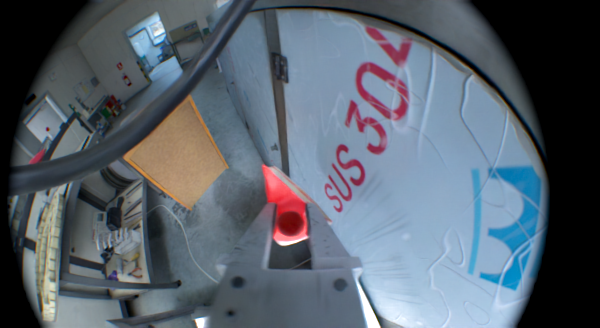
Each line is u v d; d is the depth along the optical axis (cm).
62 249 18.0
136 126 7.7
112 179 99.3
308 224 11.9
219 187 122.9
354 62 10.3
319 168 29.6
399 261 15.6
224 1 51.0
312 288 5.8
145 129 8.4
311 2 8.4
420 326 11.7
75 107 119.2
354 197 21.9
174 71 319.2
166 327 75.1
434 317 9.3
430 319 9.9
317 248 9.6
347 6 6.2
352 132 16.3
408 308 14.6
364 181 18.1
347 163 20.1
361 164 17.3
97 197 78.6
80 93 124.2
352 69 11.1
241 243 10.2
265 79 33.0
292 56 18.2
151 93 266.2
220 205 116.1
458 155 5.7
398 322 17.4
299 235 16.1
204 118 167.8
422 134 8.1
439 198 8.4
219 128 154.9
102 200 84.3
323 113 19.8
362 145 15.7
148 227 112.6
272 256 97.8
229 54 55.8
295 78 21.2
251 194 117.9
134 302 81.9
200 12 212.9
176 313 56.1
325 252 9.3
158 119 9.0
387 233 16.8
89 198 71.7
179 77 9.0
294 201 15.4
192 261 98.8
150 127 8.7
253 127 85.8
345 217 27.3
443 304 8.2
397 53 6.2
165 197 121.9
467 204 5.8
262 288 5.9
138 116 7.8
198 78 9.9
